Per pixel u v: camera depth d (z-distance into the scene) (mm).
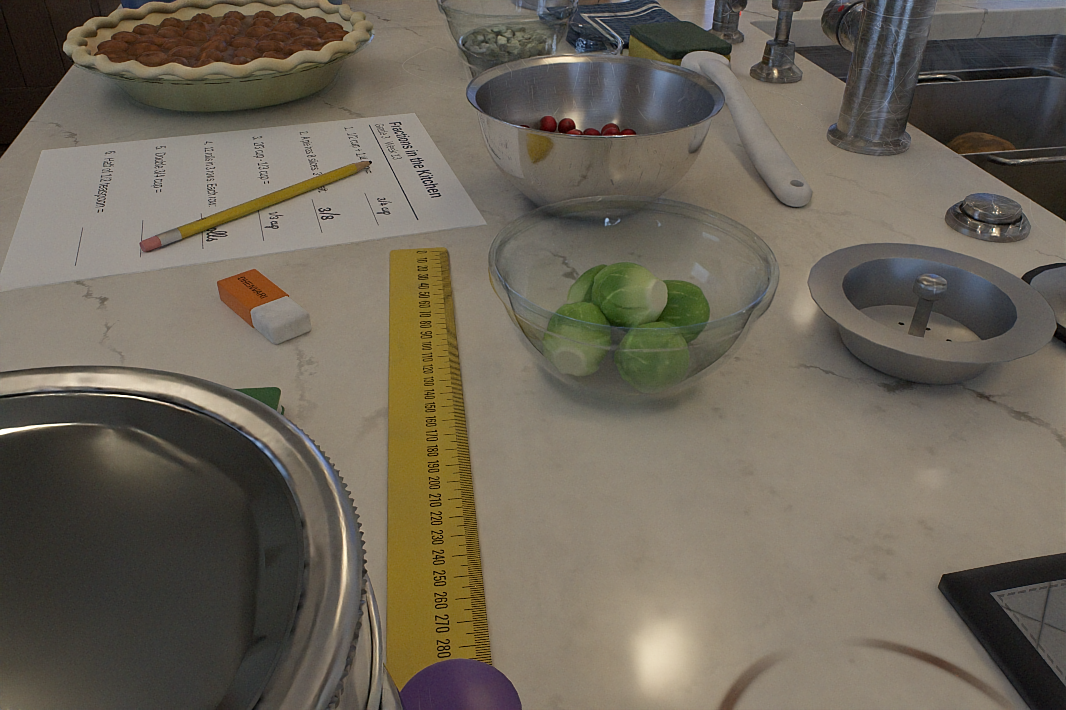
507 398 405
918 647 294
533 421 391
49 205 568
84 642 89
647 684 281
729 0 878
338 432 383
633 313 394
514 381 416
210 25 815
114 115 712
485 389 410
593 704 275
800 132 696
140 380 120
